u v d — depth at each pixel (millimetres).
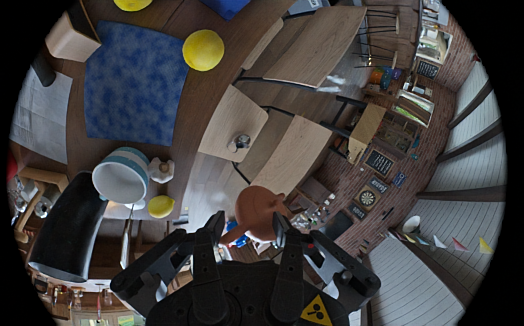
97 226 75
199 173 1066
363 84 1770
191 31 81
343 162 2676
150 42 60
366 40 726
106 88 57
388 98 1407
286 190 501
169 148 185
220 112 442
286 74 239
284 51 681
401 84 1244
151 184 198
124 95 83
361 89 1859
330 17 135
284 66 249
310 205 2825
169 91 126
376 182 1873
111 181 113
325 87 1222
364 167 2225
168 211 215
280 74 251
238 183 1512
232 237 89
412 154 1193
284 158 521
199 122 192
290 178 497
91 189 79
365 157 2226
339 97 1433
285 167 516
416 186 1143
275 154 553
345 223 2290
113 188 115
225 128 505
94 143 79
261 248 1624
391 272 705
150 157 169
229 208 1781
